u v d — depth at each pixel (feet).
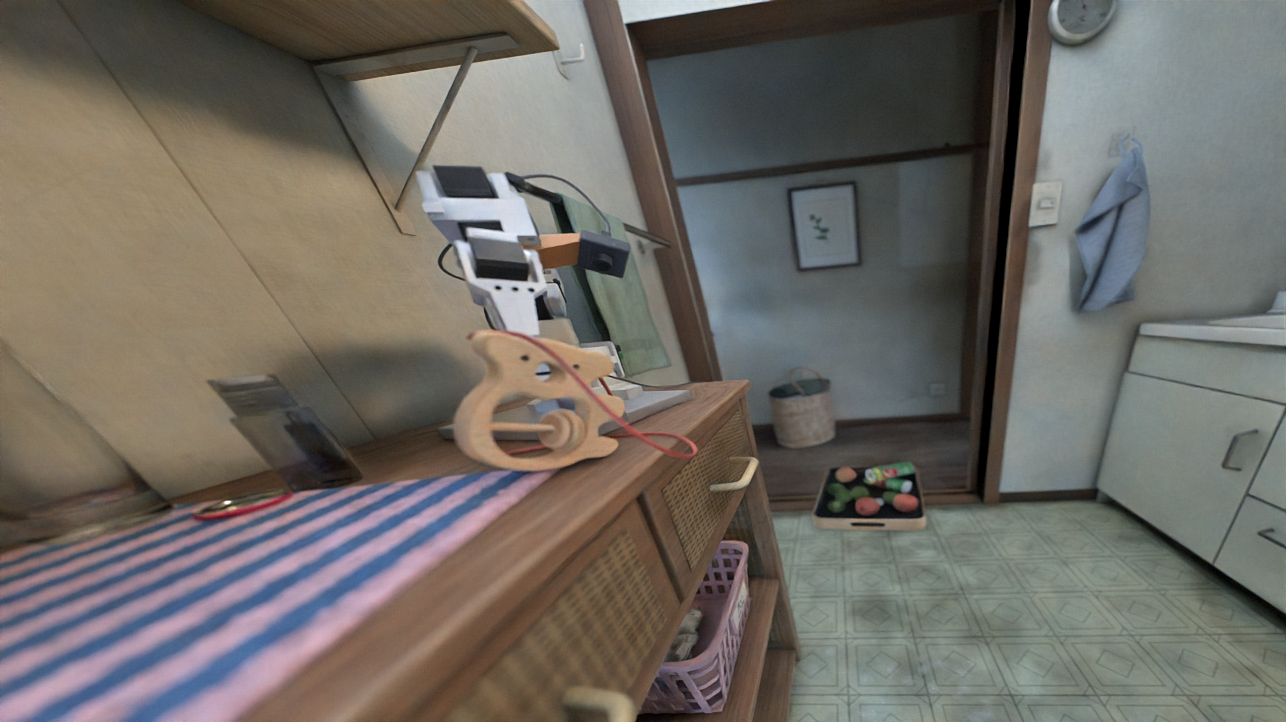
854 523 4.710
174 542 0.686
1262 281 3.638
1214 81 3.017
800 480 6.114
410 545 0.604
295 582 0.531
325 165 1.333
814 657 2.962
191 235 1.036
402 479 0.943
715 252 7.233
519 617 0.578
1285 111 3.077
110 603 0.519
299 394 1.214
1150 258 3.597
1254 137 3.160
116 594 0.540
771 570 2.507
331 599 0.488
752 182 6.691
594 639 0.724
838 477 5.736
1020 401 4.305
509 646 0.557
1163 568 3.577
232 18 1.116
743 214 6.922
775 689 2.585
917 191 6.629
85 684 0.387
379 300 1.453
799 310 7.640
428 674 0.414
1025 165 3.310
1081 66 3.016
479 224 0.929
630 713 0.609
